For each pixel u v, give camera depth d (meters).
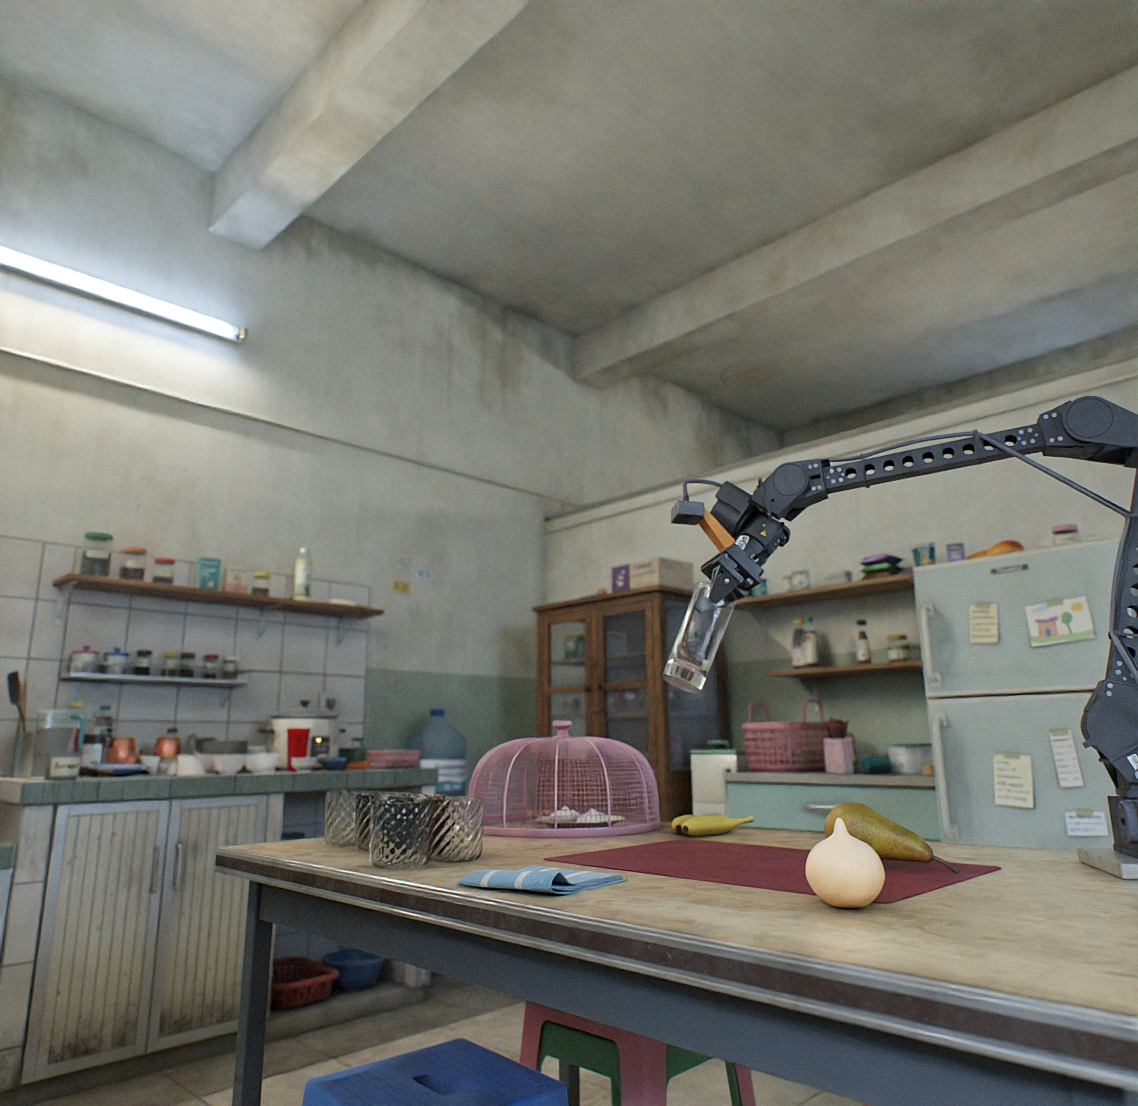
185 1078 2.389
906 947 0.652
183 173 3.544
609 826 1.464
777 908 0.810
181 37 2.950
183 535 3.281
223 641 3.311
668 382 5.796
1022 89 3.218
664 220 4.005
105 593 3.041
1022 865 1.067
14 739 2.770
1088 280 4.565
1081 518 2.784
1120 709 1.024
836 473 1.246
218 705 3.254
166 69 3.089
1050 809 2.149
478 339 4.587
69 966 2.309
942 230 3.624
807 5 2.843
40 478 2.964
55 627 2.910
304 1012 2.772
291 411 3.707
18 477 2.917
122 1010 2.379
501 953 0.922
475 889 0.935
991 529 2.984
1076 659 2.162
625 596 3.531
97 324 3.191
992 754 2.268
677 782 3.291
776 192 3.809
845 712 3.263
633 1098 1.275
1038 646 2.230
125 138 3.394
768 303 4.214
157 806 2.532
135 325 3.292
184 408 3.371
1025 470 2.934
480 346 4.589
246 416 3.540
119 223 3.317
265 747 3.097
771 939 0.684
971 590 2.376
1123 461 1.148
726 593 1.195
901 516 3.229
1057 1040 0.506
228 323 3.569
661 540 4.074
